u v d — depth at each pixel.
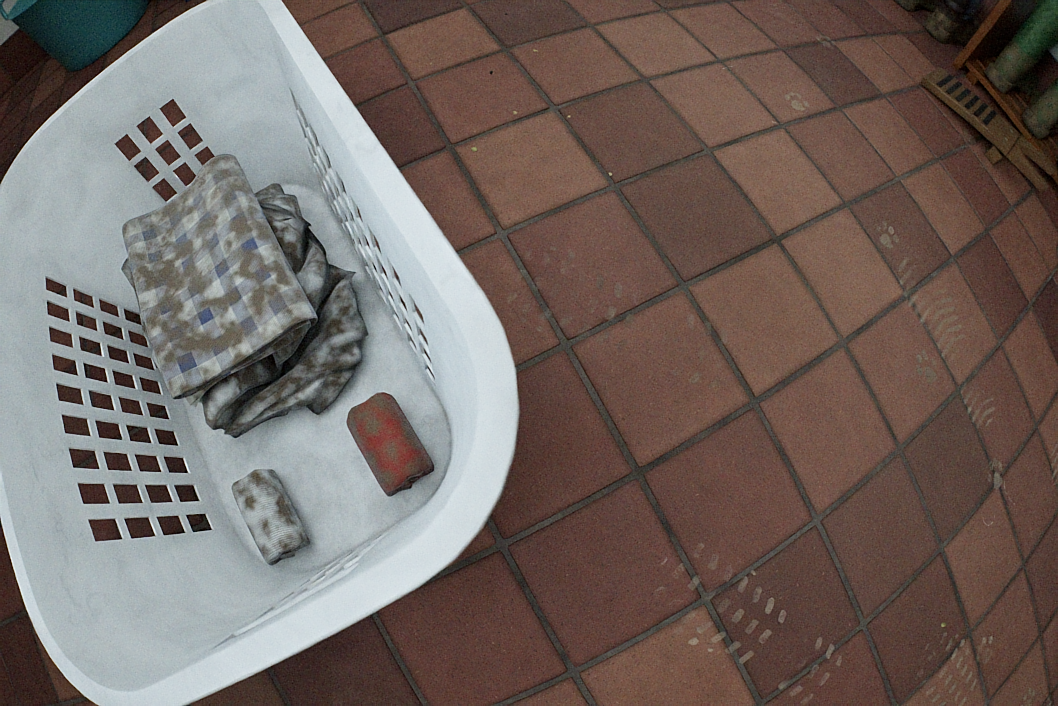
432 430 0.488
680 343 0.517
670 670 0.421
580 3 0.689
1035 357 0.512
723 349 0.518
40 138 0.306
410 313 0.366
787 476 0.475
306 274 0.456
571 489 0.475
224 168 0.425
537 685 0.419
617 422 0.494
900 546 0.447
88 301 0.540
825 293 0.536
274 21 0.316
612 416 0.496
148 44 0.329
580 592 0.446
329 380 0.467
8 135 0.692
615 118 0.607
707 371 0.509
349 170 0.299
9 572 0.416
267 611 0.283
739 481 0.475
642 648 0.429
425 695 0.414
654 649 0.428
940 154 0.617
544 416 0.496
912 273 0.547
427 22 0.675
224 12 0.348
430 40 0.660
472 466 0.217
